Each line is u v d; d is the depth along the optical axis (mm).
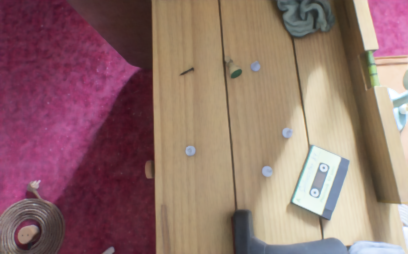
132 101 1004
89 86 1018
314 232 381
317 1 448
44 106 1001
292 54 444
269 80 434
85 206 919
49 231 901
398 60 814
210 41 450
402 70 806
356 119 419
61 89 1016
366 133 403
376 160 384
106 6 540
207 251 376
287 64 440
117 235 897
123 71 1032
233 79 435
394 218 385
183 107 424
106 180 939
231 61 429
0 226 906
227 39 451
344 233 381
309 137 413
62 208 918
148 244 891
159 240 380
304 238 380
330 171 391
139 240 894
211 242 379
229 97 428
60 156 958
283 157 406
